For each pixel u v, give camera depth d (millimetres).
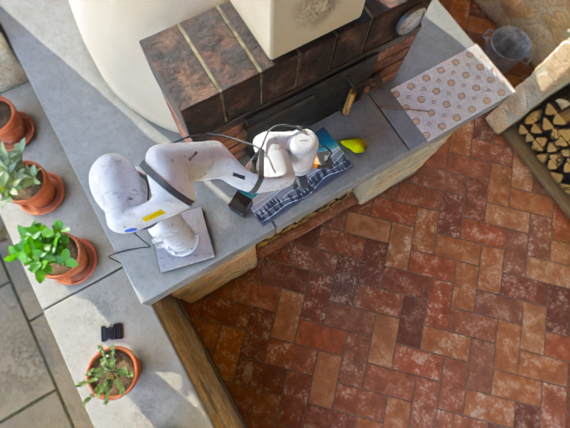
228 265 1919
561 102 2336
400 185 2592
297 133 973
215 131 1240
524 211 2579
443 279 2435
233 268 2064
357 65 1342
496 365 2312
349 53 1274
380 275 2427
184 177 828
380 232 2500
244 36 1134
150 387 1491
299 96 1311
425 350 2321
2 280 2330
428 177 2615
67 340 1524
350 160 1556
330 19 1091
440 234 2513
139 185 873
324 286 2396
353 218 2518
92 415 1458
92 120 1557
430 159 2650
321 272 2418
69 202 1670
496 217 2558
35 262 1321
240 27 1141
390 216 2531
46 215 1652
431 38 1726
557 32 2594
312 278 2406
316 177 1527
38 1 1696
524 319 2390
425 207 2558
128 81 1374
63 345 1519
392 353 2307
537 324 2385
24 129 1712
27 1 1694
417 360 2302
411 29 1318
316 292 2384
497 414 2241
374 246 2474
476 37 2932
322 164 1110
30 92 1801
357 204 2545
